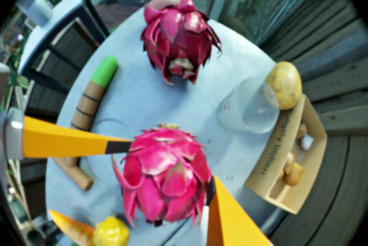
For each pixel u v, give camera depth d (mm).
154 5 136
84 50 872
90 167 156
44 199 725
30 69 167
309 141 157
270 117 187
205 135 175
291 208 136
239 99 184
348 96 120
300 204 122
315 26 265
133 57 177
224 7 815
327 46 203
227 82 185
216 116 179
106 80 153
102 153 77
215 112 179
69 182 147
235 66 189
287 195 169
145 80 175
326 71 244
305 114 161
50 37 160
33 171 573
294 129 132
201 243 89
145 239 150
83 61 955
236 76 187
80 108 133
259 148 180
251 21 1295
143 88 174
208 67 185
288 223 146
